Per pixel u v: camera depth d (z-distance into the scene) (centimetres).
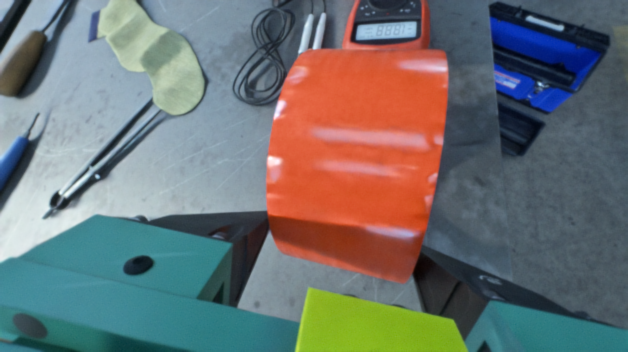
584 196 92.6
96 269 5.6
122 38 36.1
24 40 38.9
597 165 94.7
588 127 99.3
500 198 20.0
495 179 20.5
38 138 34.8
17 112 37.7
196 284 5.7
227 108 29.0
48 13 41.9
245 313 5.2
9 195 32.6
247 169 25.9
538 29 99.7
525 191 97.4
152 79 32.9
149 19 36.8
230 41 32.3
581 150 97.4
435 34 25.9
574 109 102.5
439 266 9.9
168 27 36.0
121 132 31.2
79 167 31.3
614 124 97.7
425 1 22.9
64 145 33.2
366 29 23.4
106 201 28.7
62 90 36.9
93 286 5.1
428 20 22.4
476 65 23.9
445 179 21.4
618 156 94.1
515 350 5.8
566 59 101.9
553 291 86.3
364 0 24.3
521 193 97.4
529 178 98.4
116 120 32.5
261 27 31.8
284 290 21.5
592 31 105.4
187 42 33.6
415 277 11.7
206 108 29.7
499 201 19.9
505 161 102.2
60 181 31.3
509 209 96.7
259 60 28.3
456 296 8.5
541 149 100.6
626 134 95.7
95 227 6.8
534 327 6.3
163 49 32.7
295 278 21.6
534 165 99.4
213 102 29.7
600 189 92.2
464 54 24.5
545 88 95.1
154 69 32.8
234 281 8.3
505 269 18.5
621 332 6.6
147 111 31.7
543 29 98.6
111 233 6.7
